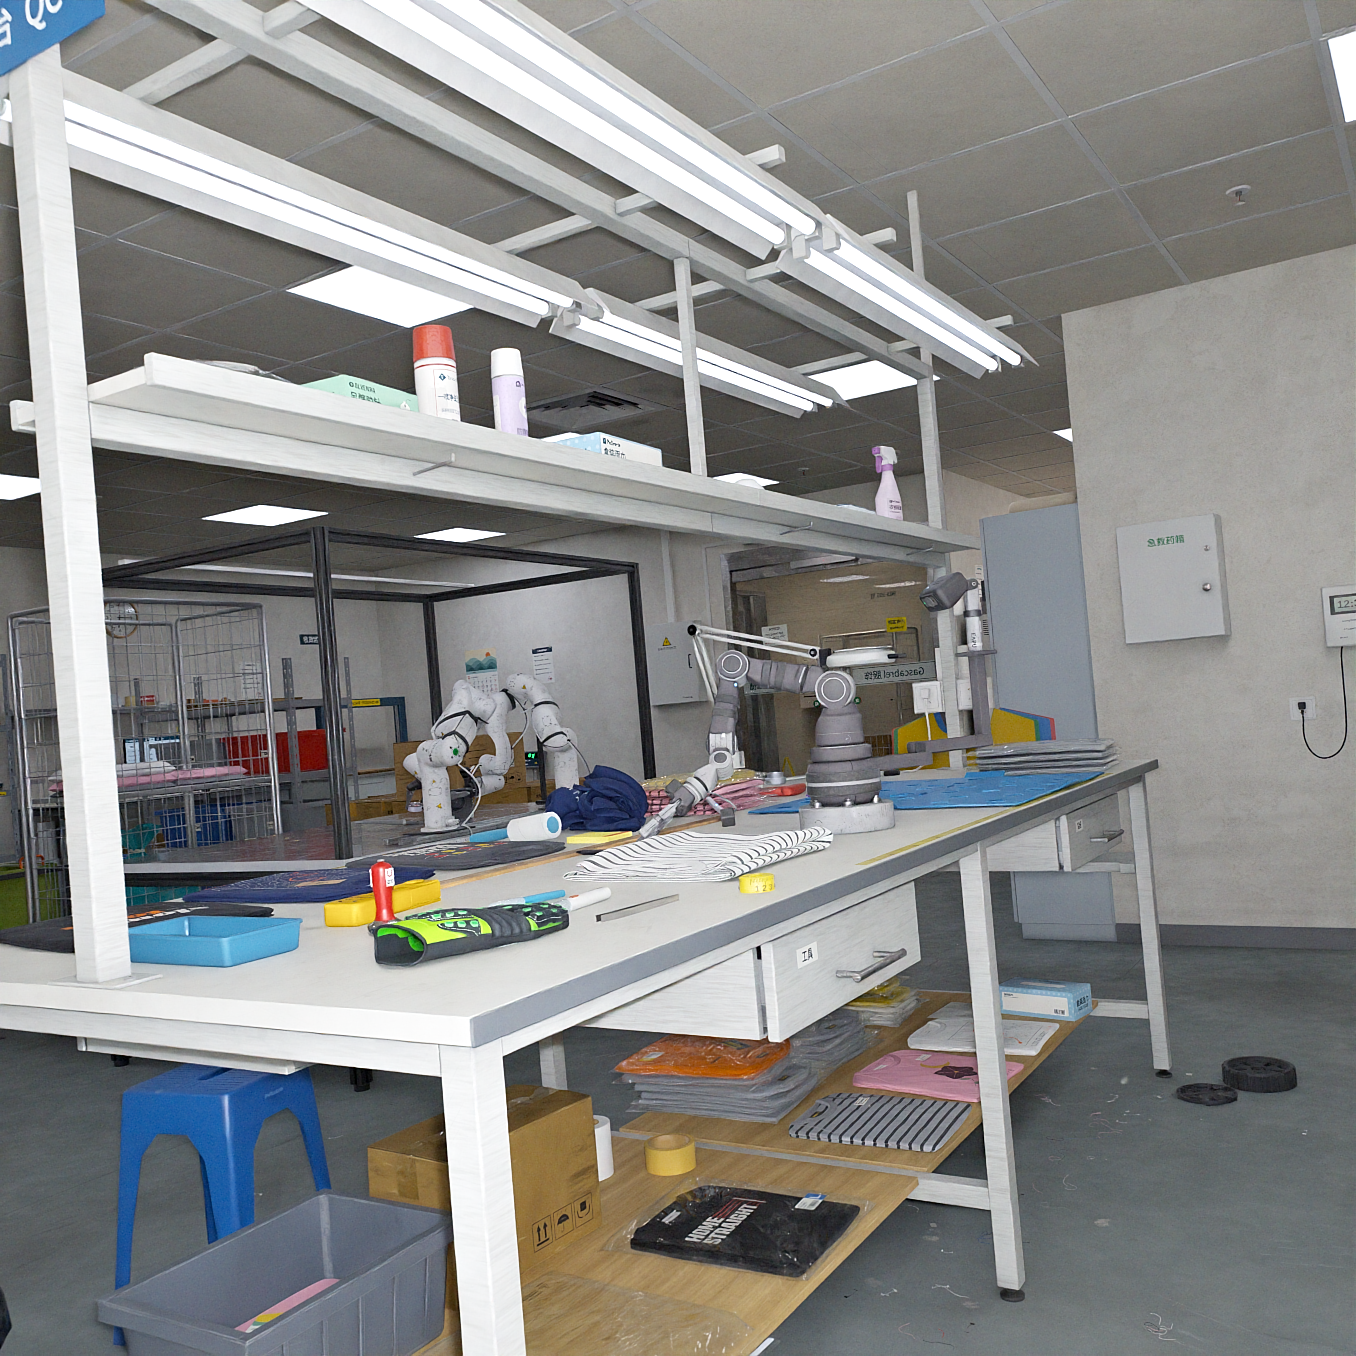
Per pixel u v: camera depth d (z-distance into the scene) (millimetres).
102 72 2734
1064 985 3343
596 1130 2418
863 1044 3170
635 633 5501
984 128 3366
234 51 1670
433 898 1753
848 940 1768
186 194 1957
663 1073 2773
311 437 1625
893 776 3576
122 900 1364
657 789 2897
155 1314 1625
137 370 1334
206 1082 2388
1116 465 5041
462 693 4487
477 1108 1084
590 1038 4273
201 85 2819
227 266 3887
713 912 1473
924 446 3691
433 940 1286
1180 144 3578
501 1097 1111
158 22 2565
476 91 1701
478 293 2528
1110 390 5046
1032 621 5257
